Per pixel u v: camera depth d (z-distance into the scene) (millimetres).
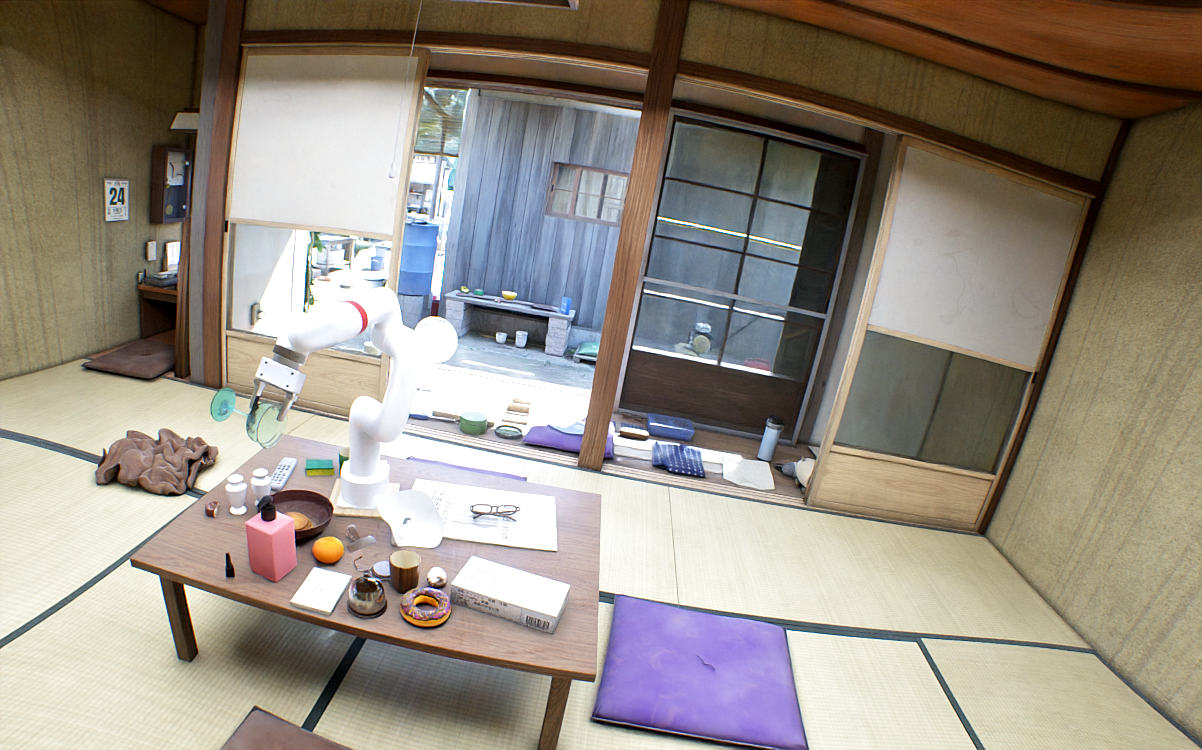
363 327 1244
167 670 1134
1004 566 2318
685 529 2295
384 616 1095
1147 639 1603
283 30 2163
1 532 1401
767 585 1995
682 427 3204
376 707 1221
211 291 2569
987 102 2023
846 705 1447
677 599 1850
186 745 979
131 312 3079
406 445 2570
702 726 1291
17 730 937
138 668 1114
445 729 1208
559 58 2163
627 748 1246
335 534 1317
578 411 3369
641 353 3369
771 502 2646
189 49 2966
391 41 2163
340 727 1139
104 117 2535
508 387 3562
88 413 2177
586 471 2651
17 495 1564
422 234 5824
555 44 2131
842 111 2109
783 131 2906
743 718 1318
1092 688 1574
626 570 1965
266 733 1008
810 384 3291
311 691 1212
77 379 2472
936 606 1965
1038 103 1995
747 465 2986
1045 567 2114
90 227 2618
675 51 2098
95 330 2805
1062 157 2050
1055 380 2269
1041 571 2133
